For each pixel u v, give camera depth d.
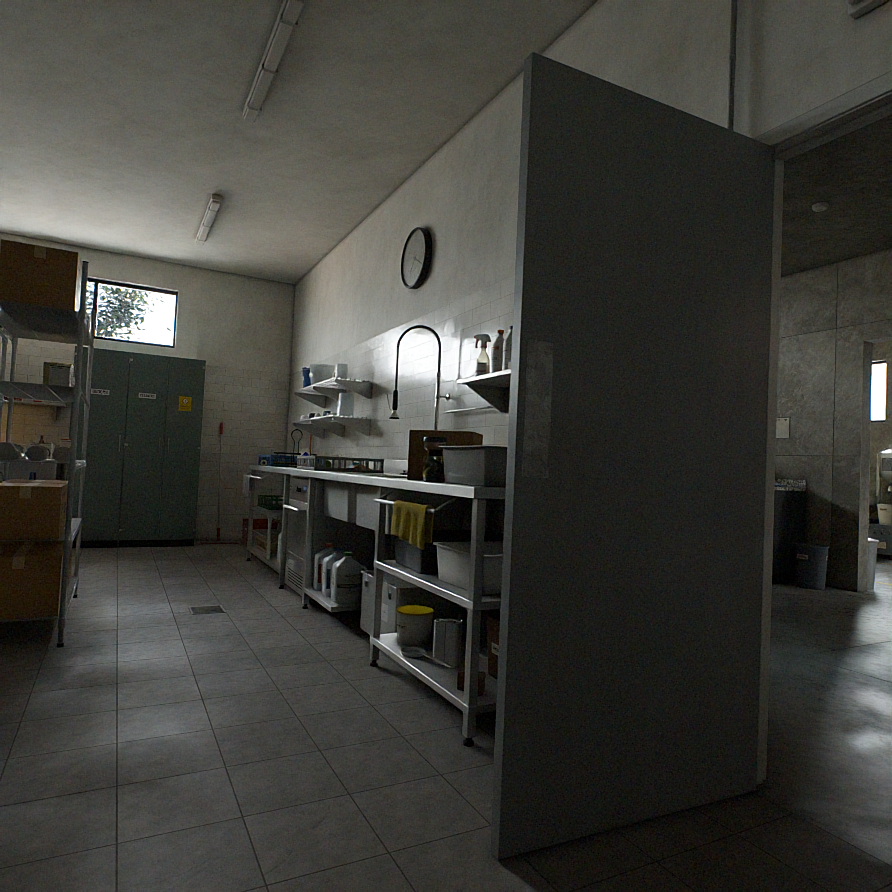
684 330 1.820
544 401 1.601
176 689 2.565
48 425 6.405
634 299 1.738
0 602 2.976
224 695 2.524
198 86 3.611
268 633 3.449
